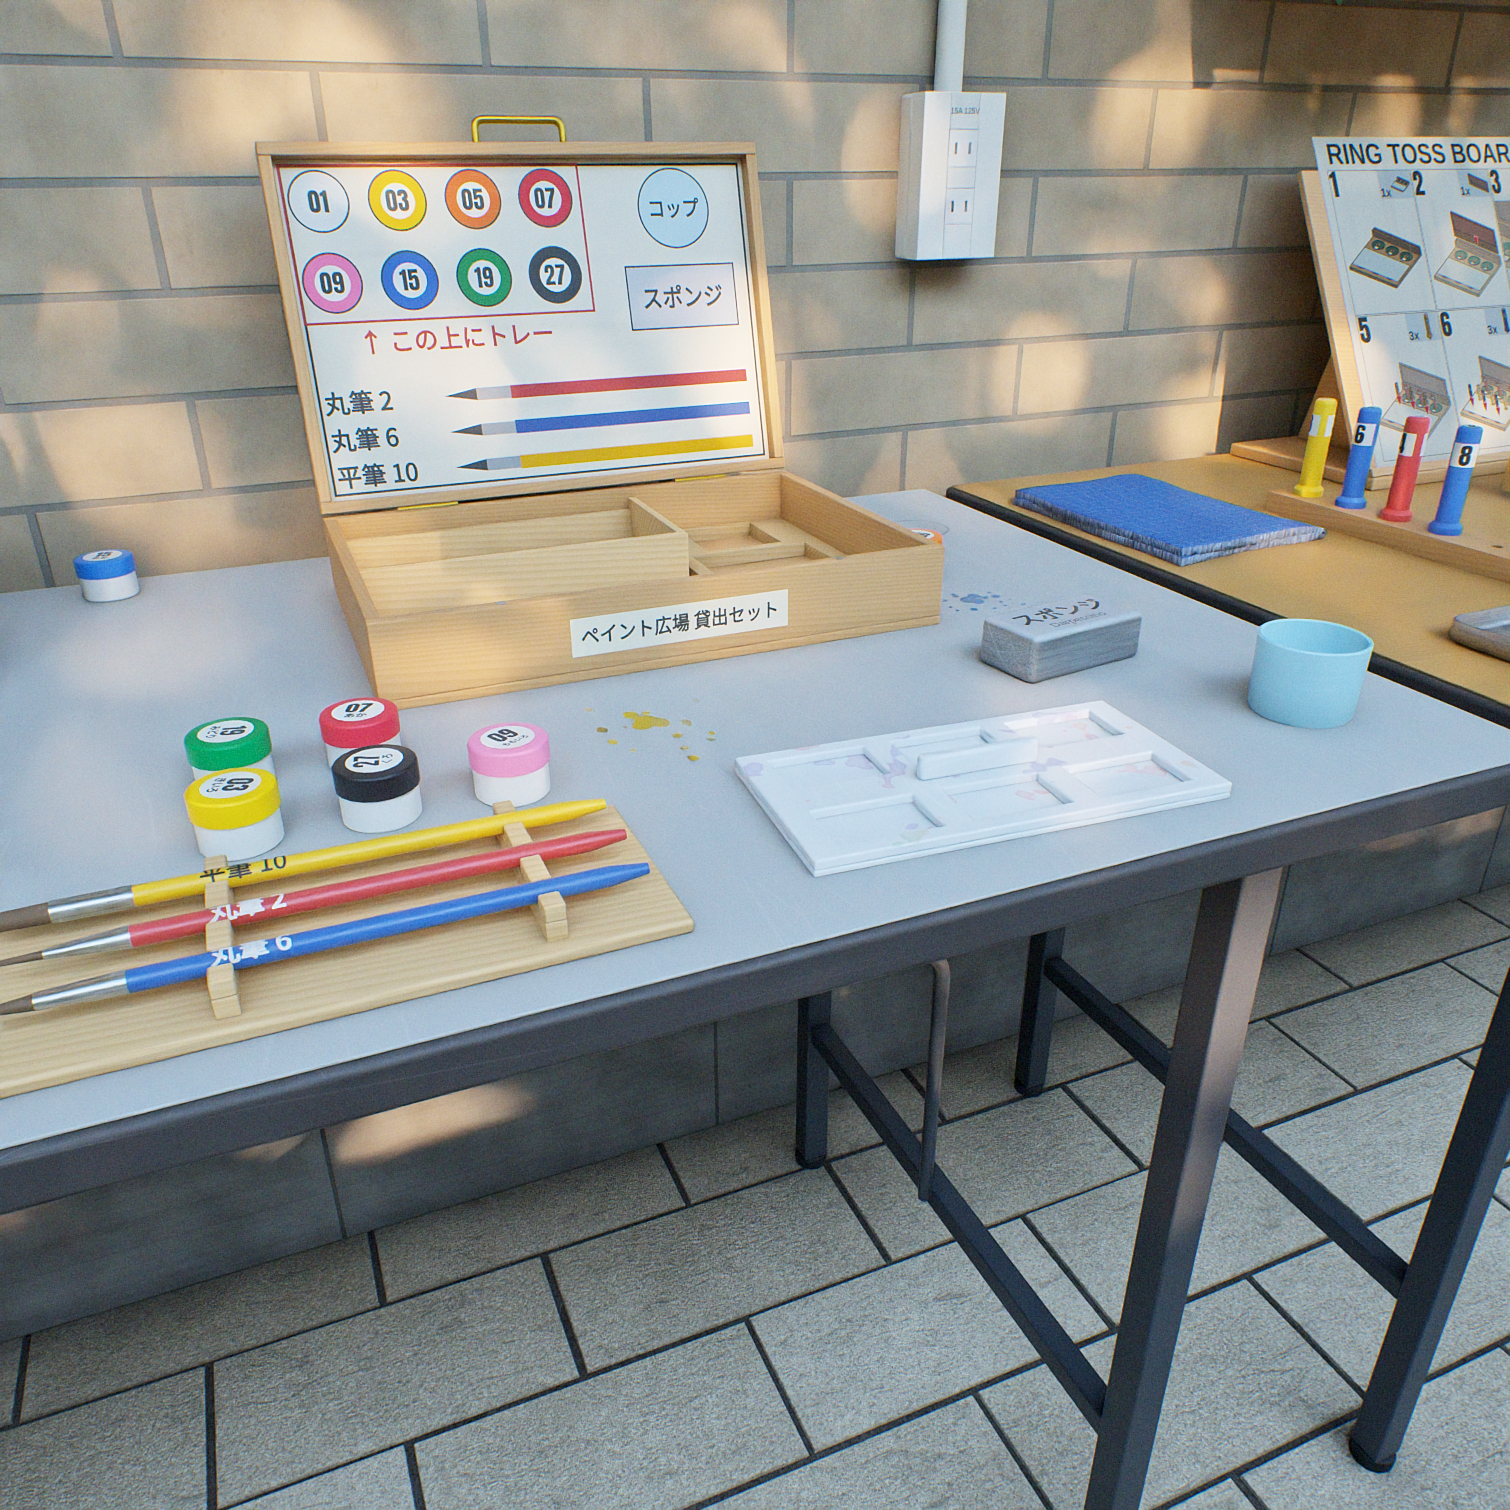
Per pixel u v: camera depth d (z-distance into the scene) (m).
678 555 0.777
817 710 0.622
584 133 0.868
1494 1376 1.038
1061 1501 0.944
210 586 0.824
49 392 0.805
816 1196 1.231
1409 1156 1.271
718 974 0.421
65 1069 0.367
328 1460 0.982
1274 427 1.232
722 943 0.433
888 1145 1.057
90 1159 0.354
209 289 0.816
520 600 0.633
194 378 0.834
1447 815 0.551
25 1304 1.077
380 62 0.802
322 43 0.785
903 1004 1.360
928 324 1.034
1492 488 1.041
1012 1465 0.971
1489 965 1.577
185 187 0.788
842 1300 1.116
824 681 0.658
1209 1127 0.664
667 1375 1.048
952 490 1.067
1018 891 0.466
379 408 0.806
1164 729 0.596
